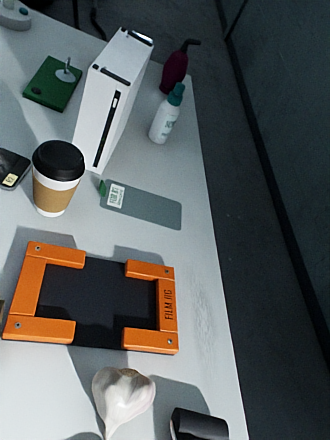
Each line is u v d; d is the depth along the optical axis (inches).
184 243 22.84
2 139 22.25
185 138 30.40
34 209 19.98
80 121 20.87
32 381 14.87
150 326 18.07
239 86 119.56
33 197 19.21
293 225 78.27
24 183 20.82
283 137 89.36
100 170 23.37
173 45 119.91
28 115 24.48
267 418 52.58
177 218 24.01
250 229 77.32
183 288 20.61
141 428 15.39
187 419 15.19
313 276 69.70
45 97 25.66
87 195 22.13
